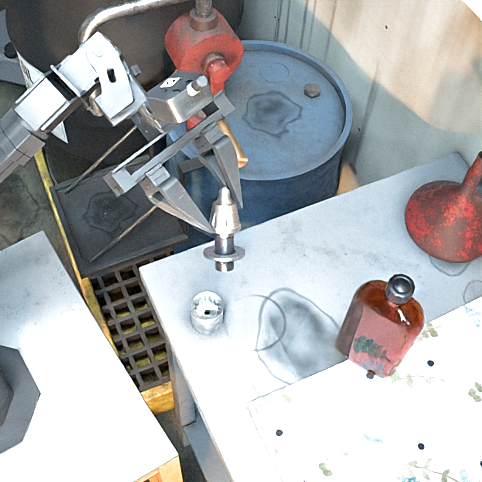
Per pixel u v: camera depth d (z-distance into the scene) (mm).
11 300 1144
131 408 1042
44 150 2116
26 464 984
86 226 1381
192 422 1575
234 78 1366
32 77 1593
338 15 1407
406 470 848
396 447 866
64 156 1787
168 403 1734
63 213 1386
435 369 931
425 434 876
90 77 672
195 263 1024
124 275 2007
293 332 963
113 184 674
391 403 902
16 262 1187
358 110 1470
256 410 894
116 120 686
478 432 877
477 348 949
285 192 1254
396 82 1286
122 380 1069
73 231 1373
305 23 1566
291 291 1001
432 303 993
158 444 1010
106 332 1754
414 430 880
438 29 1103
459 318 977
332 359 940
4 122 693
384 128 1389
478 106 1073
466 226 1009
